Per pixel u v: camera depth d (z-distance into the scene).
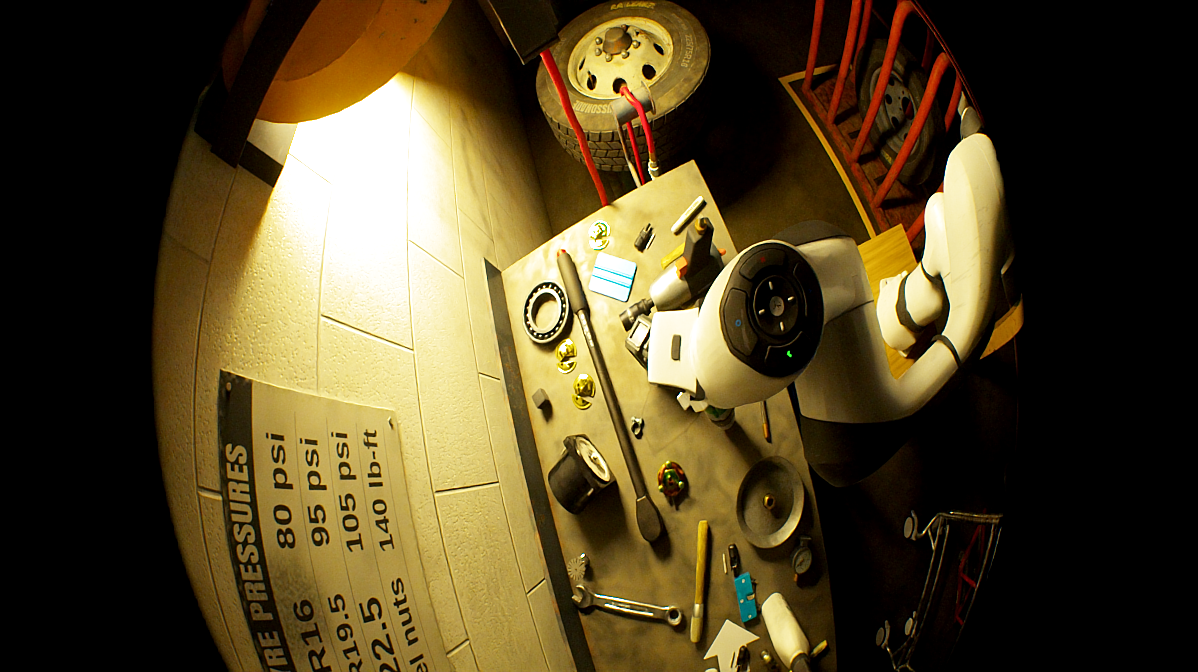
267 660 0.104
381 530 0.345
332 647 0.202
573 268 0.785
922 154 0.841
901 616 0.852
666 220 0.755
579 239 0.822
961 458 0.837
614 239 0.791
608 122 0.994
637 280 0.755
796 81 1.557
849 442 0.185
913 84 0.666
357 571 0.284
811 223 0.221
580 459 0.618
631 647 0.619
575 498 0.627
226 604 0.081
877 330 0.185
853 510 1.149
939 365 0.139
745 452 0.619
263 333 0.243
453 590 0.429
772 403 0.615
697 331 0.259
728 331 0.193
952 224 0.128
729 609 0.568
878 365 0.179
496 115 1.507
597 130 1.010
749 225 1.552
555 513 0.729
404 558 0.364
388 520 0.363
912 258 0.594
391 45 0.256
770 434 0.607
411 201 0.630
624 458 0.676
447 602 0.407
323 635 0.199
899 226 0.620
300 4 0.112
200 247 0.133
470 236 0.875
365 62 0.252
